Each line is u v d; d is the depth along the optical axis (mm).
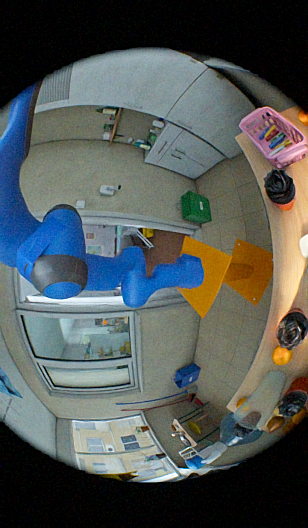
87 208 967
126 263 403
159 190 1265
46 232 143
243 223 942
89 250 4366
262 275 771
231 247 1102
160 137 765
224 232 1176
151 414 1049
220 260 472
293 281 167
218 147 727
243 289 950
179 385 1250
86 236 4309
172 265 536
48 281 130
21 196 91
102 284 321
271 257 690
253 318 812
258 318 763
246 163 724
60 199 850
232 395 686
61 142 733
